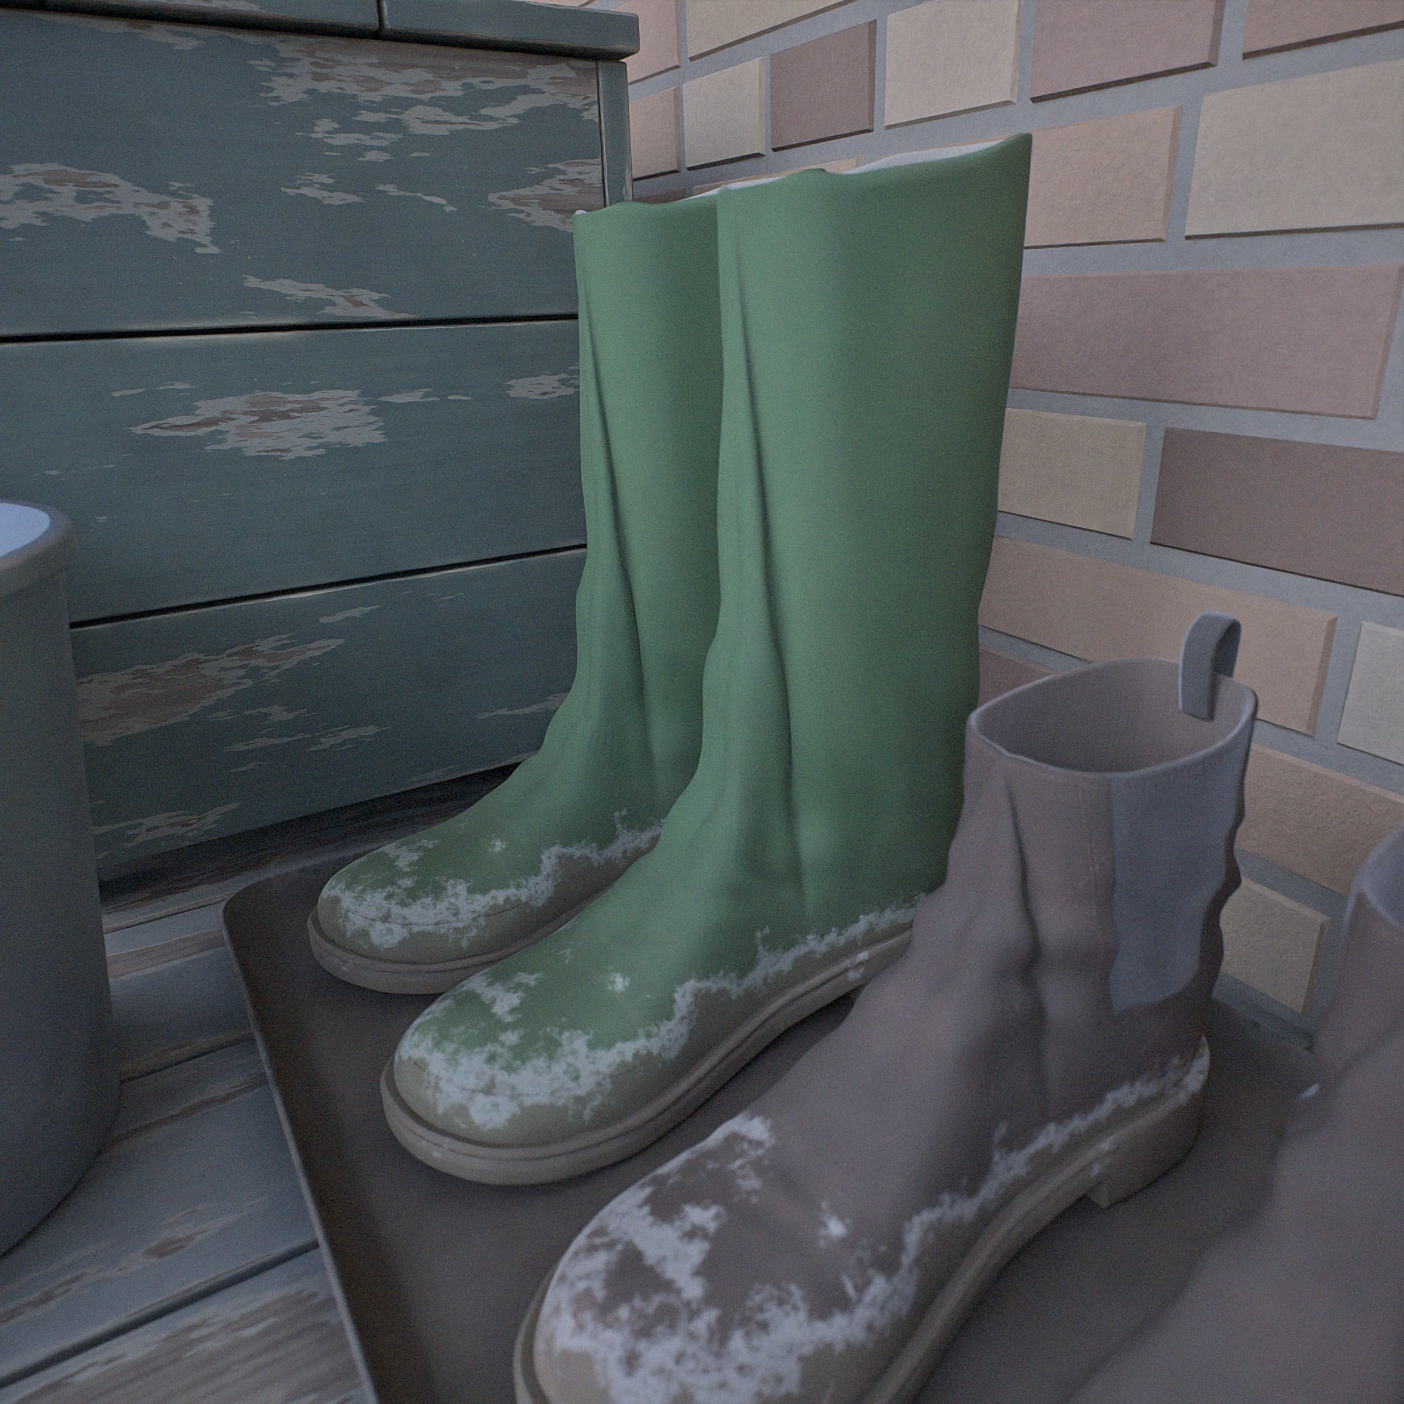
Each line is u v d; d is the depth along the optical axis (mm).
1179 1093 393
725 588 439
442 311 597
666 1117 426
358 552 613
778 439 397
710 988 440
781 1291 306
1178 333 475
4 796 349
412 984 506
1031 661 595
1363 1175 245
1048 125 511
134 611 561
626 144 622
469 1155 392
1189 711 387
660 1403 284
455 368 610
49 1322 363
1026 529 577
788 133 672
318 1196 397
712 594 542
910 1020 350
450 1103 397
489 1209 398
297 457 580
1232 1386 246
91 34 481
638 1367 289
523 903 532
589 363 503
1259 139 425
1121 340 501
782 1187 331
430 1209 399
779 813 451
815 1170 333
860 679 436
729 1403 287
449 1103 397
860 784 452
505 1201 402
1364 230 402
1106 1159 377
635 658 546
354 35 540
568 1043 412
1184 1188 399
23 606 350
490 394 625
